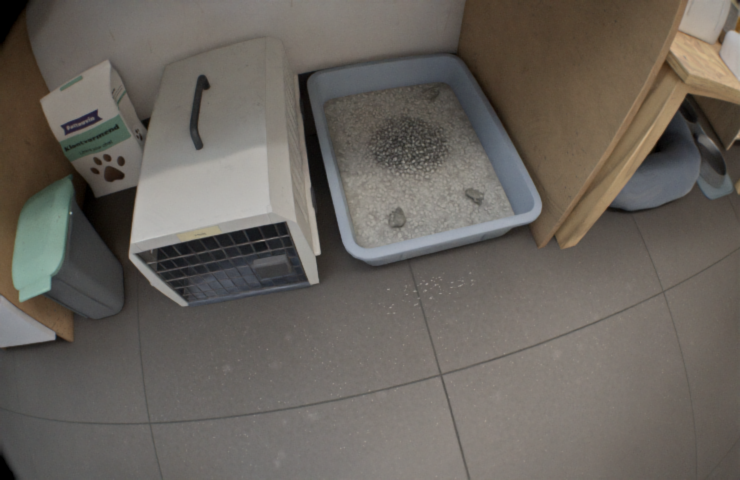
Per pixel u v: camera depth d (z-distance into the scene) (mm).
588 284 820
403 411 709
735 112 920
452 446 680
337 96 967
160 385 706
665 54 350
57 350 708
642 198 834
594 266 838
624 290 814
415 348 761
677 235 882
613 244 864
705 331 761
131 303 778
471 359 752
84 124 660
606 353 752
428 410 710
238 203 551
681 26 386
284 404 708
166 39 733
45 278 476
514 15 672
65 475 556
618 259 847
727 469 551
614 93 479
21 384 641
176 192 559
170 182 567
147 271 608
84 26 562
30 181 600
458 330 777
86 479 572
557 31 560
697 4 320
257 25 800
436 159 880
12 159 504
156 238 530
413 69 953
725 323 767
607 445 663
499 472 655
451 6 874
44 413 624
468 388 728
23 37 393
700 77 348
